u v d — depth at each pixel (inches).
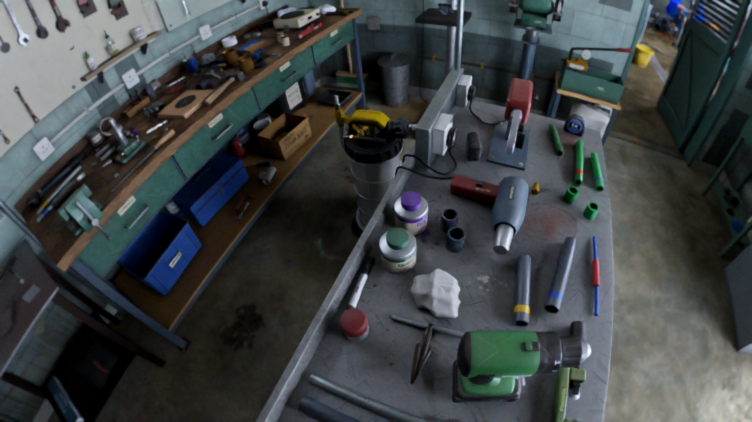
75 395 42.19
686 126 83.94
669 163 84.60
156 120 50.77
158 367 55.13
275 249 73.87
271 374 54.82
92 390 43.39
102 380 44.84
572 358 14.50
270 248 74.15
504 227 27.71
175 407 49.83
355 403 20.74
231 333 60.44
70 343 51.40
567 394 19.96
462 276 27.52
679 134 87.85
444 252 29.28
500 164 36.45
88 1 37.92
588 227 29.68
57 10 33.25
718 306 52.07
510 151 30.08
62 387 42.44
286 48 65.69
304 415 20.74
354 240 74.10
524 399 20.26
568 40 77.52
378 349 23.89
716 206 71.15
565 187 33.49
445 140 34.23
